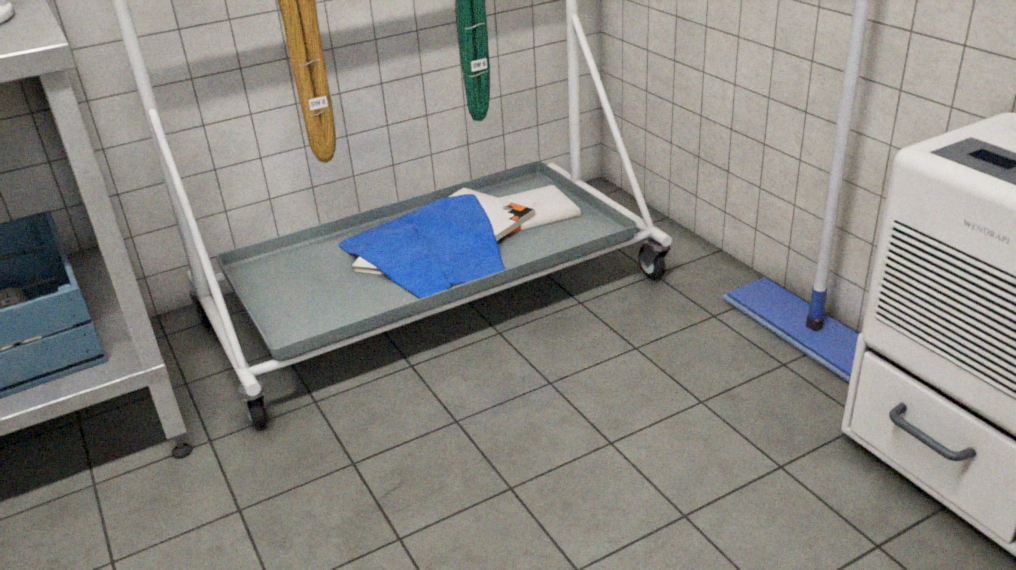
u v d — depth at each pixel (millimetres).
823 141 1699
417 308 1692
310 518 1441
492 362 1765
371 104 2018
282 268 1876
